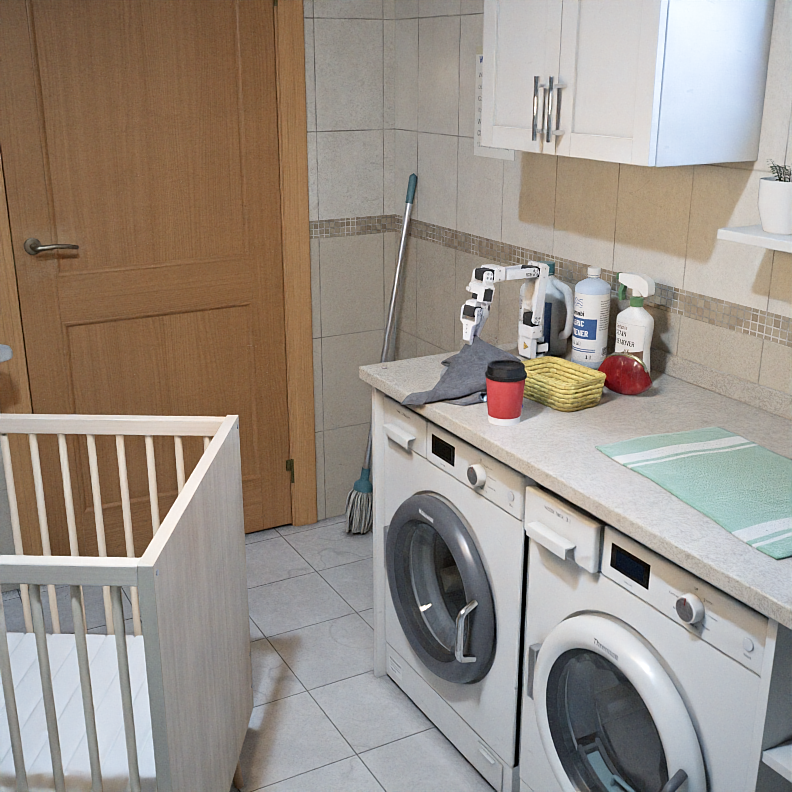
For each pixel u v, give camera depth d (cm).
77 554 221.2
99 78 294.0
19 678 208.5
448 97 310.5
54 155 294.0
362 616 308.0
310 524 369.3
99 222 305.5
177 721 163.5
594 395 217.6
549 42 217.1
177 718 163.5
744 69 201.3
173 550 159.6
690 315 234.0
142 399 327.9
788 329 209.8
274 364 346.4
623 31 197.9
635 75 196.9
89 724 158.5
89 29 289.0
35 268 299.5
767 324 214.5
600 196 255.4
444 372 228.6
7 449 213.7
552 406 217.3
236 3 305.9
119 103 298.6
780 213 191.2
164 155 309.2
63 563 149.1
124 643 153.9
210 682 187.6
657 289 242.3
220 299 330.3
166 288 320.5
